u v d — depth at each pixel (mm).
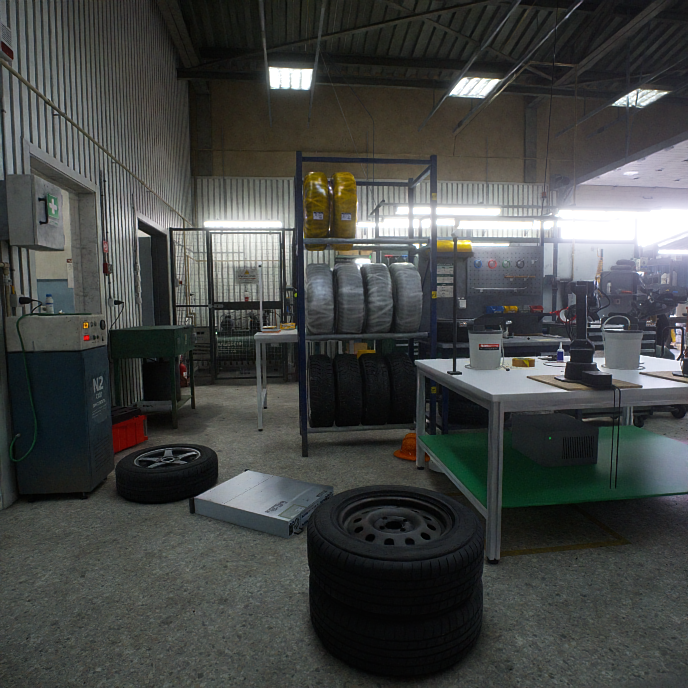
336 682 1297
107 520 2323
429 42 7324
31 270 2781
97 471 2652
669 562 1860
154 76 5639
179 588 1751
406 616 1301
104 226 3943
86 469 2548
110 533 2187
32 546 2061
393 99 8102
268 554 1993
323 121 7992
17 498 2588
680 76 8184
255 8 6595
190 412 4732
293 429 4033
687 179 7832
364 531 1490
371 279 3302
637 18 5650
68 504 2515
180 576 1831
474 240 5607
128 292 4593
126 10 4595
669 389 1890
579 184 8177
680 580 1734
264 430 4011
